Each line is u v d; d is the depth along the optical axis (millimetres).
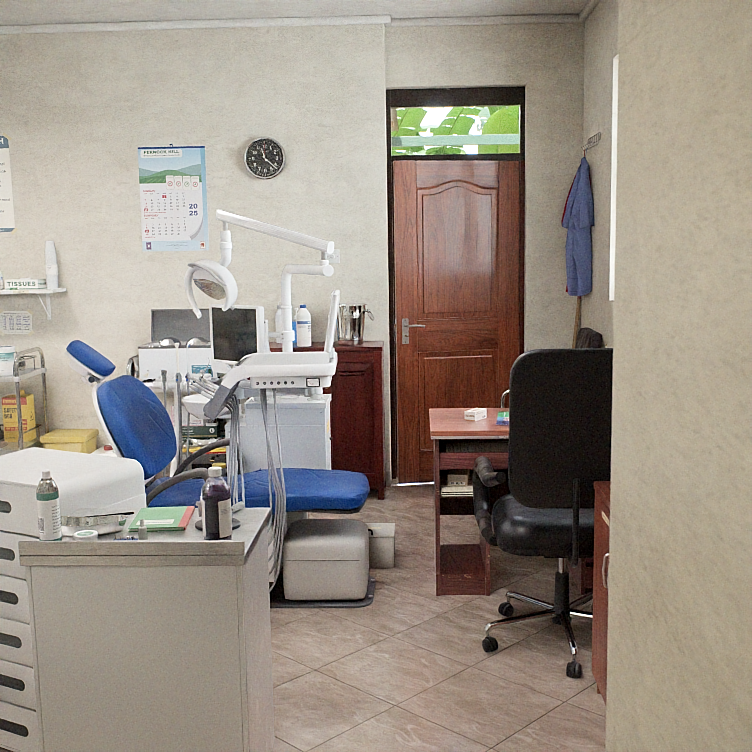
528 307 6028
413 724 3080
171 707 2387
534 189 5923
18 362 5623
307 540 4080
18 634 2839
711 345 510
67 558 2331
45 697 2397
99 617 2360
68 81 5842
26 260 6009
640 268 640
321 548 4067
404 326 5977
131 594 2349
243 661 2362
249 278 5971
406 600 4153
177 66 5804
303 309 5684
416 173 5872
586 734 2999
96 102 5853
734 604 484
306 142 5839
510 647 3654
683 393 557
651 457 623
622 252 685
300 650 3658
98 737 2406
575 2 5460
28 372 5813
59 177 5927
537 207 5938
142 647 2367
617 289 700
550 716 3117
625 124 670
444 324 6036
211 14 5603
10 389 6132
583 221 5534
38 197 5950
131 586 2346
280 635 3802
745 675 471
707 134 510
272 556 3995
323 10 5554
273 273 5960
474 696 3264
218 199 5908
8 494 2776
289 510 3981
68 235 5976
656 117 598
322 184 5871
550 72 5820
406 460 6111
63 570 2347
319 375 3937
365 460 5743
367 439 5724
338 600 4134
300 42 5756
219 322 4833
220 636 2355
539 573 4463
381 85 5773
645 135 623
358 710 3180
